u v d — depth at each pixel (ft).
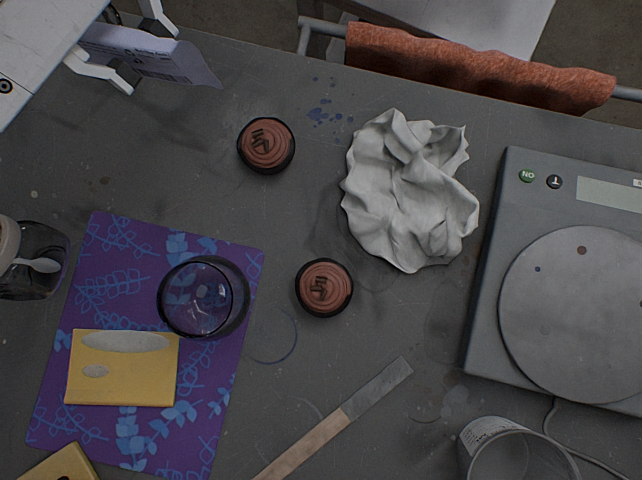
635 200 2.101
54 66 1.127
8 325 2.206
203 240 2.215
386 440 2.155
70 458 2.118
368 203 2.116
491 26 2.903
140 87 2.273
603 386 1.976
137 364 2.170
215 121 2.259
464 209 2.096
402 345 2.182
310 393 2.172
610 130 2.237
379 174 2.230
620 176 2.139
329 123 2.253
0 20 1.047
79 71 1.178
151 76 1.340
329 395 2.171
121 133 2.259
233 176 2.241
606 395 1.974
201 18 5.353
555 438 2.149
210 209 2.232
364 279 2.203
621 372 1.979
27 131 2.264
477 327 2.035
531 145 2.236
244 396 2.174
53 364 2.185
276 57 2.276
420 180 2.109
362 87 2.263
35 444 2.163
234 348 2.181
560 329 1.992
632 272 2.005
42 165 2.253
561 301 2.000
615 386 1.976
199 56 1.216
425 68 2.454
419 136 2.026
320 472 2.149
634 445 2.145
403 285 2.200
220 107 2.263
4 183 2.249
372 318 2.191
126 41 1.225
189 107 2.264
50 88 2.276
